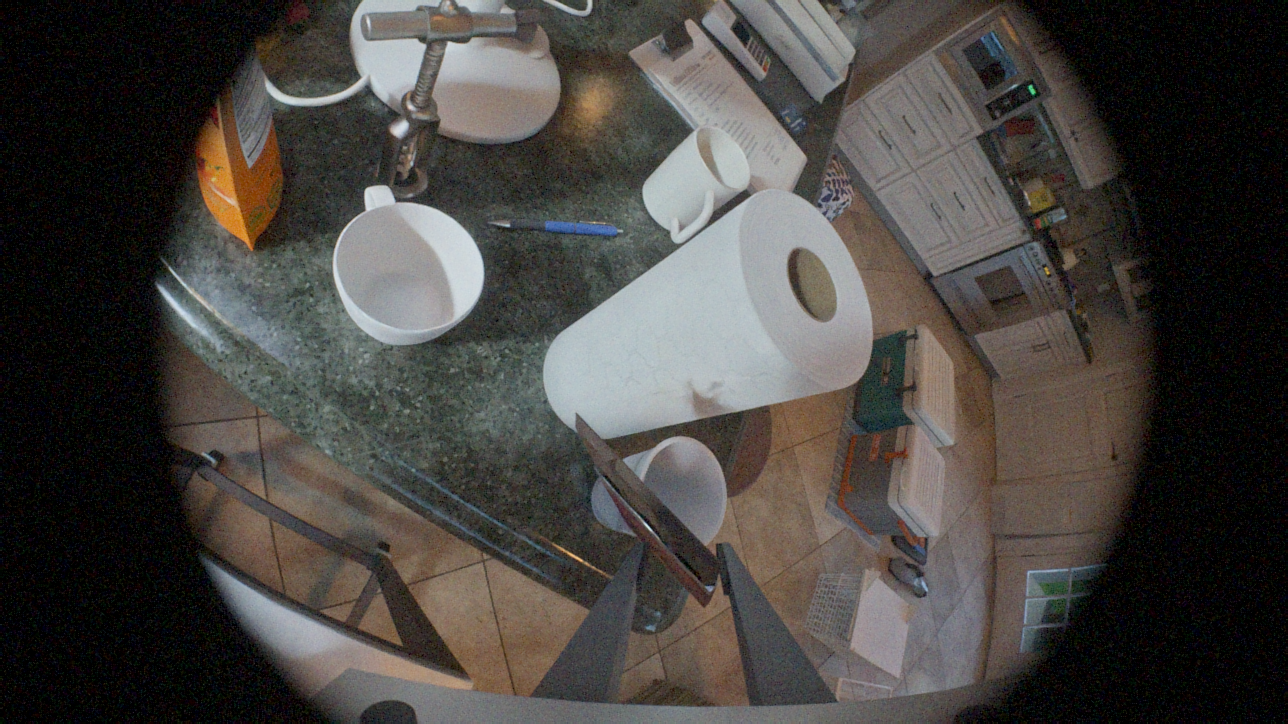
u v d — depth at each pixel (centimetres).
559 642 113.8
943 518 265.1
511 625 108.3
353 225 24.2
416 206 26.6
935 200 301.1
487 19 22.3
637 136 52.7
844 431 220.9
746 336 19.9
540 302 38.7
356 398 28.2
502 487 32.4
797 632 165.2
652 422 30.5
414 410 30.3
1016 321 338.6
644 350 25.4
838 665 173.7
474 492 31.1
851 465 207.8
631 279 45.7
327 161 30.9
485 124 38.3
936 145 274.4
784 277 21.1
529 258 39.2
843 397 230.0
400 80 34.2
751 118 69.9
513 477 33.1
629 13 59.9
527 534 32.8
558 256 41.1
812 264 24.1
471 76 37.3
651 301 24.8
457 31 21.2
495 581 109.5
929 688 210.7
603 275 43.6
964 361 366.6
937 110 257.4
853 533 203.6
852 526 203.6
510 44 40.6
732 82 70.0
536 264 39.5
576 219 43.6
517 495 32.9
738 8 81.8
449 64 36.1
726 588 13.1
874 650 153.4
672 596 38.0
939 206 303.0
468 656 100.0
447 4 19.9
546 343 37.9
